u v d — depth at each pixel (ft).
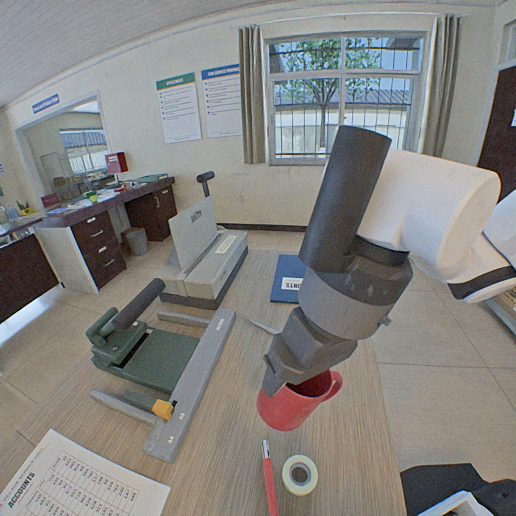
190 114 8.579
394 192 0.403
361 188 0.390
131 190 7.558
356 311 0.520
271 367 0.705
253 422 1.182
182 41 7.170
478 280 0.756
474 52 5.120
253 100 7.338
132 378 1.378
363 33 5.943
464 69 5.467
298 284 2.384
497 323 4.226
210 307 2.096
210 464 0.977
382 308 0.512
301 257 0.512
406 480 1.868
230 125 8.473
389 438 1.008
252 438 1.098
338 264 0.478
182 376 1.388
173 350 1.590
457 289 0.825
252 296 2.298
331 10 5.703
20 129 11.393
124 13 5.633
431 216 0.338
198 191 10.307
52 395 1.278
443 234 0.323
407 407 3.047
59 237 5.570
